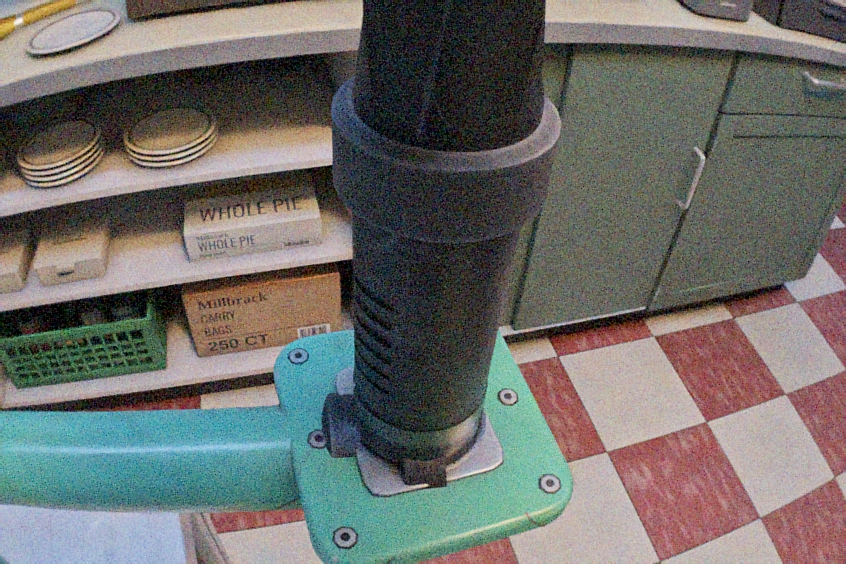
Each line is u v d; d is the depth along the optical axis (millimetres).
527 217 94
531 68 79
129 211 1352
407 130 82
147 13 898
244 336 1432
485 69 75
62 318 1491
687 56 1127
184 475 137
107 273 1208
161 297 1489
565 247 1405
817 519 1320
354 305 118
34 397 1309
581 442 1493
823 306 1891
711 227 1506
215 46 867
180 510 142
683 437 1510
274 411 149
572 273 1472
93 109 1235
